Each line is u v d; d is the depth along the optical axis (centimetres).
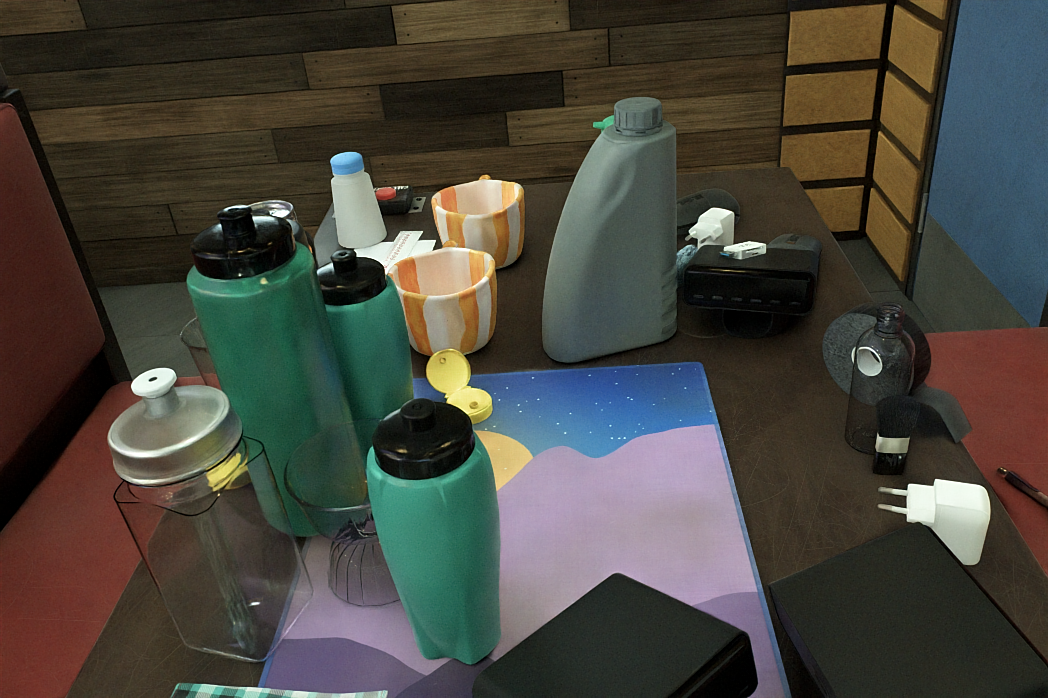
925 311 223.3
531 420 77.8
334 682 56.1
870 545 52.9
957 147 199.4
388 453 47.9
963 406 120.1
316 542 67.0
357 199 108.8
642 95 245.6
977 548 58.9
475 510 49.5
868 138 248.6
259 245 55.4
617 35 237.5
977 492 58.7
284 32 238.7
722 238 99.1
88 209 267.7
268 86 246.6
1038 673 44.0
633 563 62.6
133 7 236.3
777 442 72.7
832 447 71.6
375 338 66.7
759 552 62.7
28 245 118.6
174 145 256.1
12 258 115.1
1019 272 174.6
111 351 143.0
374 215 110.9
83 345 130.6
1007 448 112.1
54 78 246.7
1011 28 172.3
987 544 61.6
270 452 61.8
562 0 232.7
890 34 236.0
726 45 238.3
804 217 108.5
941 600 48.6
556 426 76.8
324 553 66.0
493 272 86.0
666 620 49.3
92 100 249.7
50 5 236.6
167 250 274.1
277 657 58.2
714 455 71.7
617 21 235.3
